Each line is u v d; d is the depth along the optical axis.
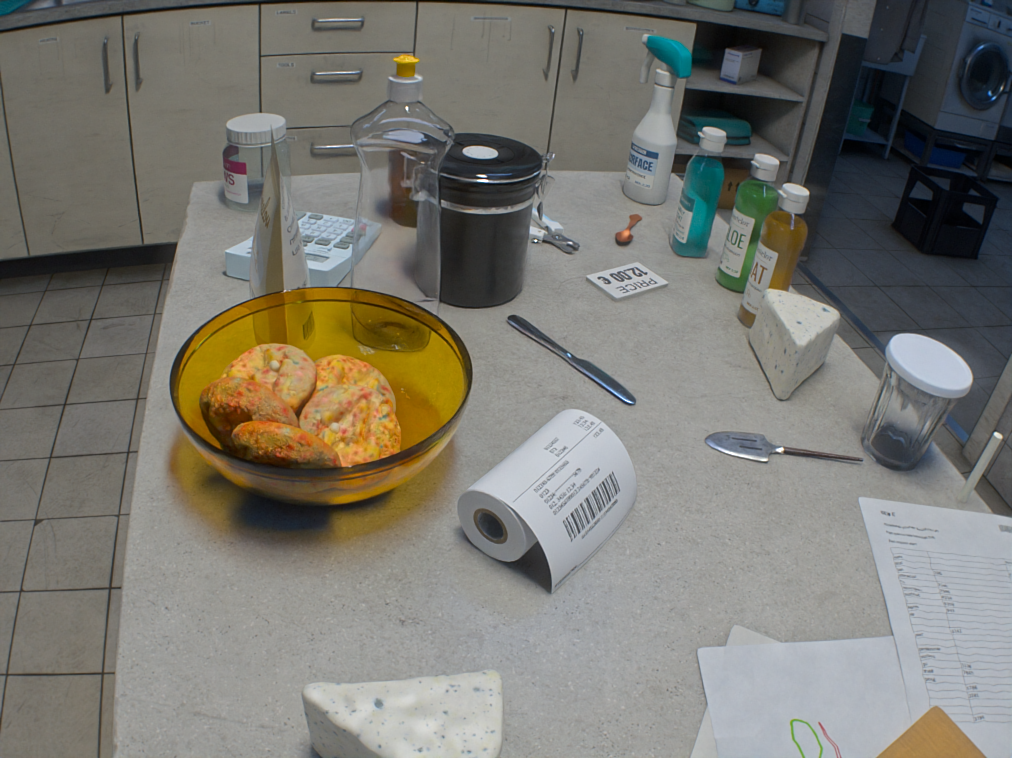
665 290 0.897
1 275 2.255
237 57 2.007
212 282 0.819
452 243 0.777
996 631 0.519
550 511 0.528
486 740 0.368
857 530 0.606
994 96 3.895
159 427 0.626
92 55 1.871
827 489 0.645
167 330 0.739
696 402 0.728
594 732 0.447
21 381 1.862
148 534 0.532
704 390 0.745
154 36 1.897
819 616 0.531
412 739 0.364
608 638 0.506
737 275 0.900
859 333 2.492
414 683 0.392
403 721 0.372
